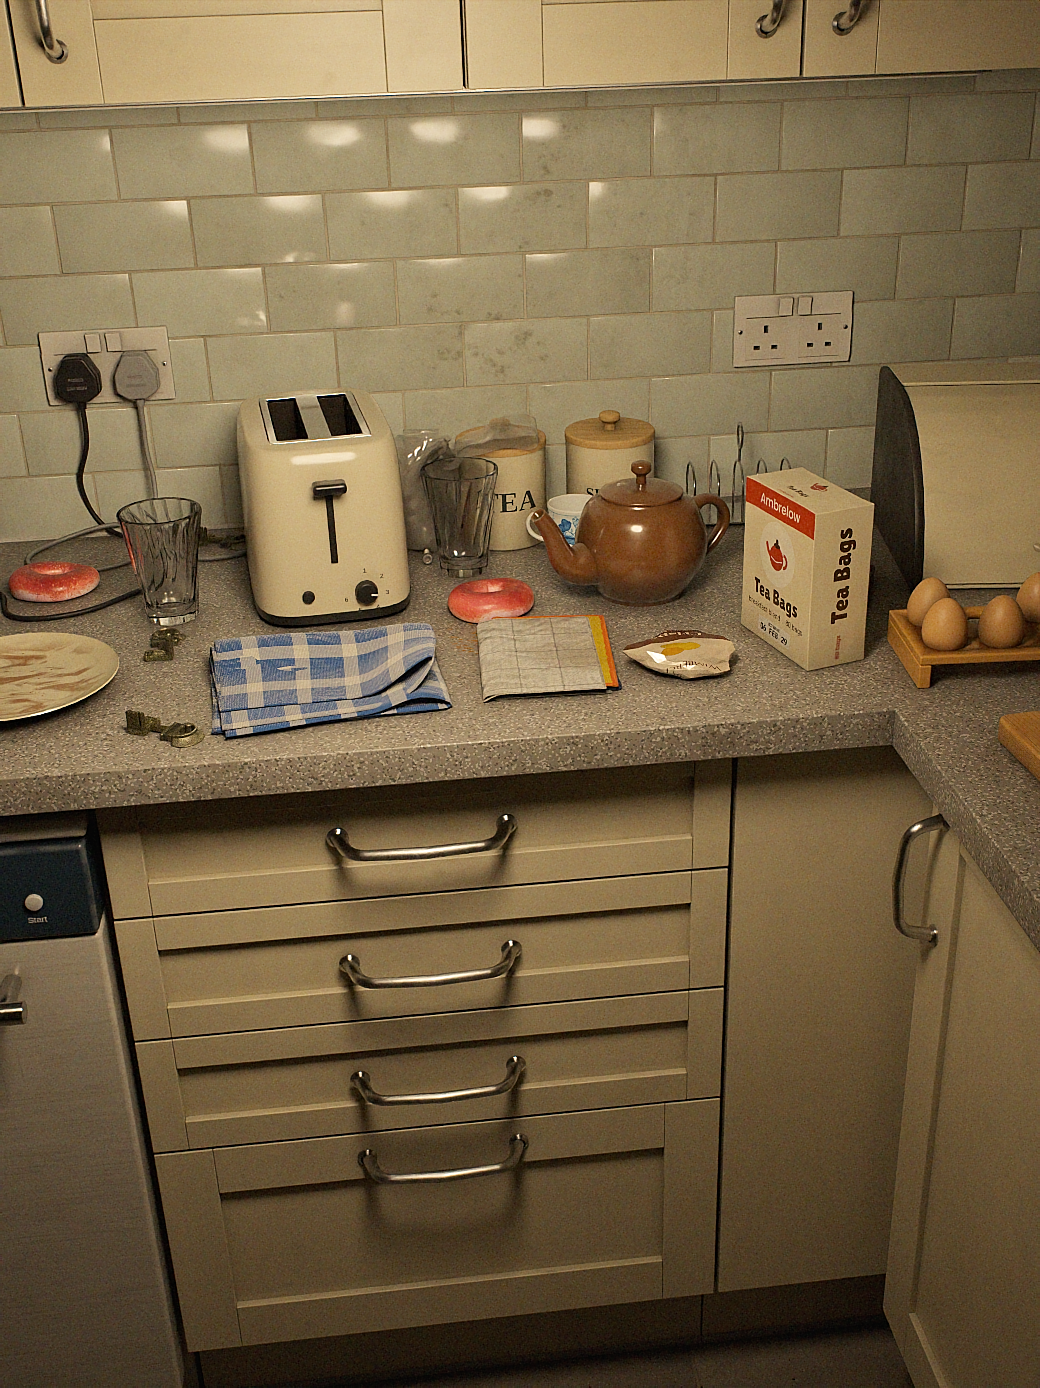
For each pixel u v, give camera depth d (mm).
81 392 1773
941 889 1439
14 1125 1519
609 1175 1671
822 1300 1872
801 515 1436
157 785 1349
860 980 1586
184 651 1563
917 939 1572
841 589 1455
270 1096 1573
